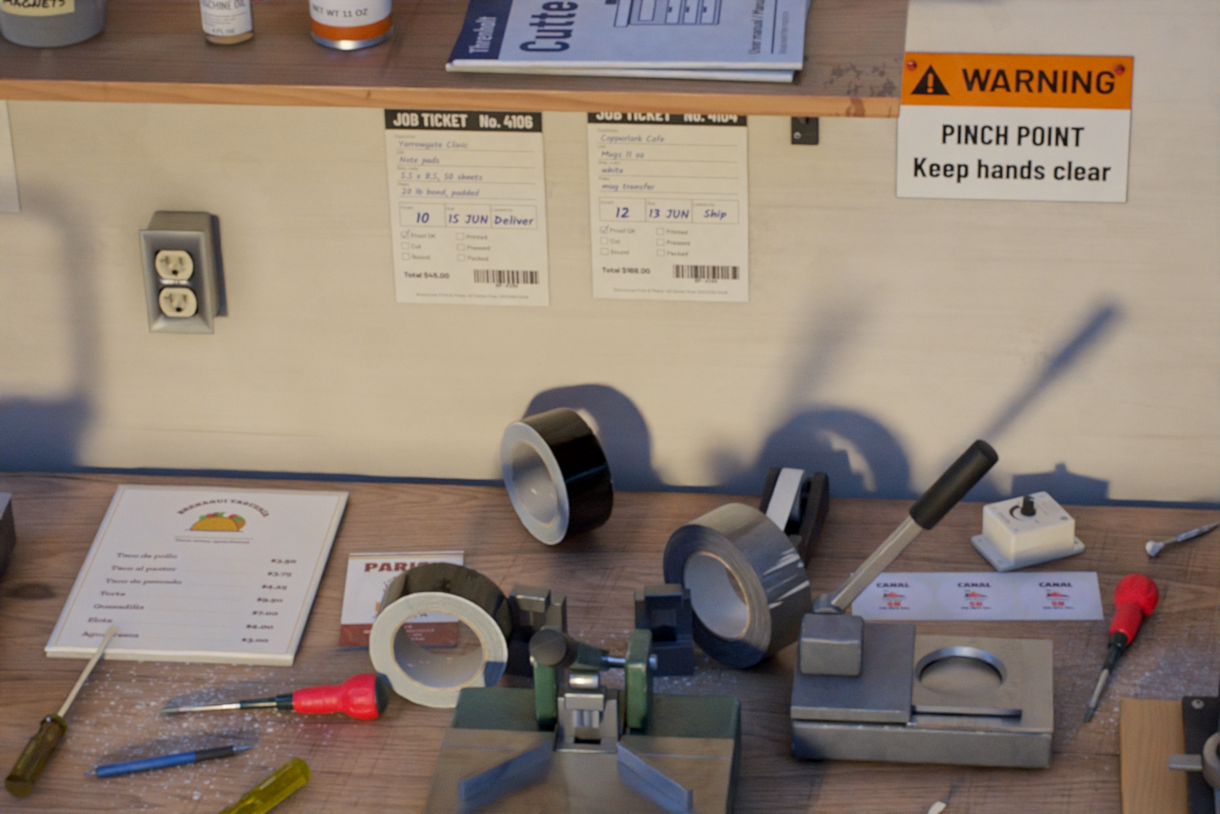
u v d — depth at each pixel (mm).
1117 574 3062
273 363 3204
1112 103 2983
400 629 2920
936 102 3000
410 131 3068
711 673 2944
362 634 3005
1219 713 2800
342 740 2872
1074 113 2991
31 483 3249
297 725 2893
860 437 3177
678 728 2767
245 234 3139
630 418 3193
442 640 2994
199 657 2977
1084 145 3005
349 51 2814
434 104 2754
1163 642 2966
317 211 3119
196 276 3113
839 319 3118
